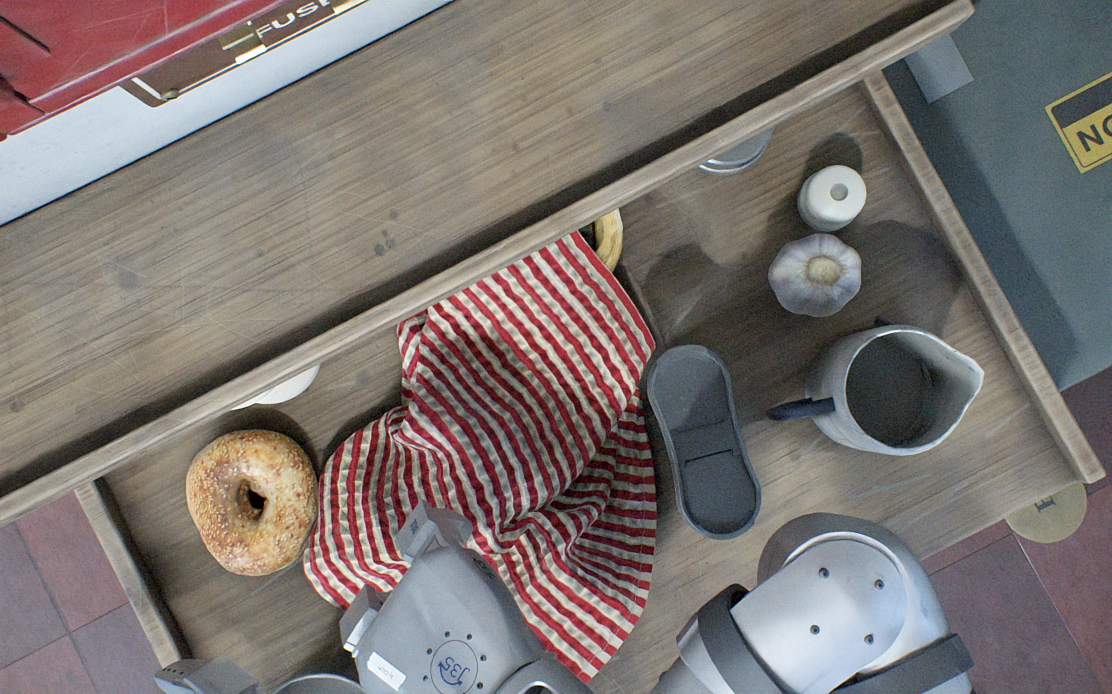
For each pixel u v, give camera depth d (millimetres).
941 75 1078
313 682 913
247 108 695
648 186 680
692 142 677
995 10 1082
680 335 928
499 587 690
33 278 690
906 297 929
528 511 877
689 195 933
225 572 919
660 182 689
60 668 1767
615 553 895
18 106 343
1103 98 1078
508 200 691
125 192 692
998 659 1765
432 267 690
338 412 925
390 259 690
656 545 920
